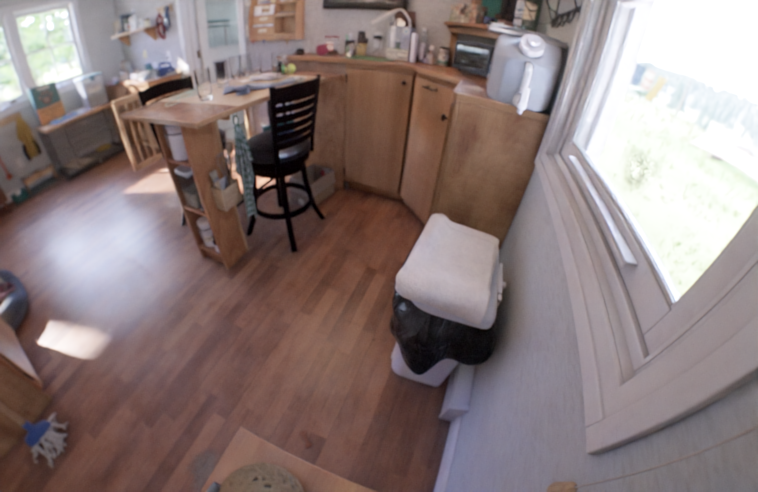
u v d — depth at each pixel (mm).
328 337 1242
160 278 1374
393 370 1134
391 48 1701
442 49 1704
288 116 1204
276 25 1853
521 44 734
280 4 1788
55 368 815
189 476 682
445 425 954
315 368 1114
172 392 915
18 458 458
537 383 477
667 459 142
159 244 1585
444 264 784
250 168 1255
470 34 1442
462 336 730
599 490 199
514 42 772
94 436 671
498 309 968
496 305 740
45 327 949
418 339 742
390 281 1546
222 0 2385
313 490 204
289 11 1829
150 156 2623
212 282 1410
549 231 685
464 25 1398
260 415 921
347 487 210
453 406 882
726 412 110
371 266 1625
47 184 2060
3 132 1517
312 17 1822
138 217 1778
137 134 2782
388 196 2216
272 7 1804
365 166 2041
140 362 978
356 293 1461
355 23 1769
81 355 912
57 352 877
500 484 417
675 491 116
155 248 1552
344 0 1646
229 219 1405
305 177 1675
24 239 1398
